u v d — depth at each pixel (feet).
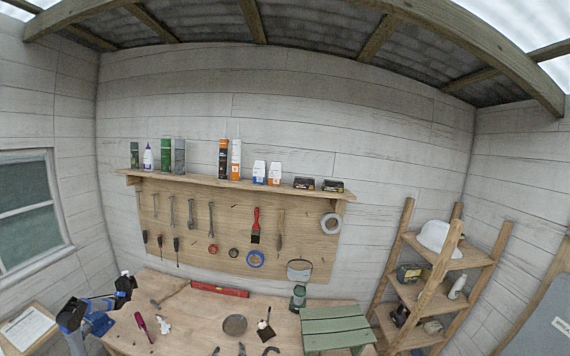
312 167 2.997
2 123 0.971
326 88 2.715
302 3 1.616
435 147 2.862
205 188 3.035
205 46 2.561
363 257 3.362
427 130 2.804
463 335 2.148
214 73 2.674
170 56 2.585
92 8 0.943
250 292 3.610
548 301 0.885
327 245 3.226
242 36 2.516
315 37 2.317
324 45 2.522
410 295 2.606
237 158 2.635
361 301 3.636
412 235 2.986
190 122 2.858
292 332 2.711
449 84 2.348
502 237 1.891
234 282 3.559
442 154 2.885
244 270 3.391
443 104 2.682
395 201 3.100
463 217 2.933
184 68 2.644
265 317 2.989
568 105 0.958
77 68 2.072
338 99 2.749
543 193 1.389
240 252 3.297
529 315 1.164
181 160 2.665
